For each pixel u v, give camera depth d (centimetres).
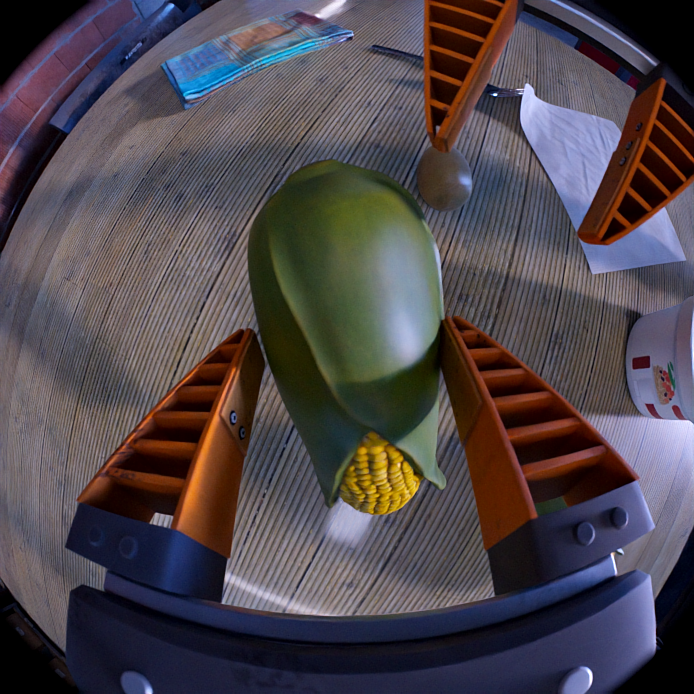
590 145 21.6
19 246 24.2
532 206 21.0
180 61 24.2
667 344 13.8
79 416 20.8
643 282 19.7
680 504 16.5
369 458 8.8
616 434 18.4
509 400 6.2
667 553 15.7
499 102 22.6
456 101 5.9
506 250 20.6
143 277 21.8
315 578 18.5
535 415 6.6
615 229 5.8
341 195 6.5
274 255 6.6
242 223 21.8
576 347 19.5
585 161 21.4
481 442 6.5
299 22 24.5
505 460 5.2
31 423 21.0
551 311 19.9
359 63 24.0
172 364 20.8
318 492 19.3
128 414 20.6
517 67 23.6
